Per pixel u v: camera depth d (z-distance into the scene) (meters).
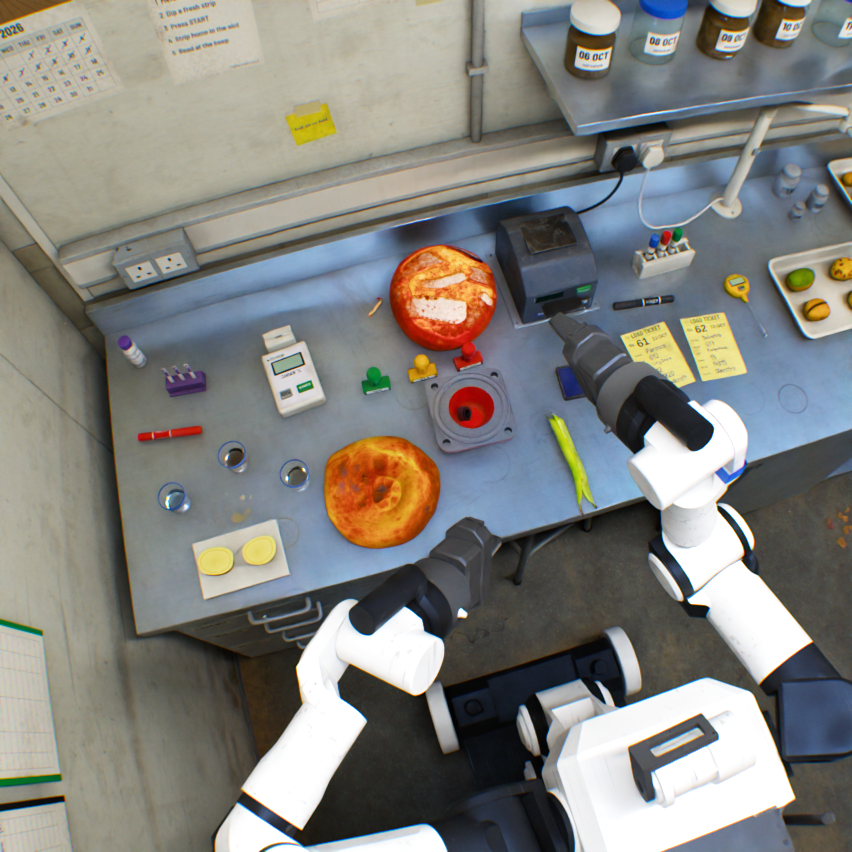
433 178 1.375
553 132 1.344
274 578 1.299
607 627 2.126
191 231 1.313
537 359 1.467
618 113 1.044
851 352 1.457
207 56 1.021
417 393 1.446
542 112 1.332
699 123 1.411
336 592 1.479
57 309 1.428
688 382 1.437
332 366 1.475
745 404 1.416
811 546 2.194
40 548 1.112
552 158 1.409
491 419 1.362
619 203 1.613
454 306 1.407
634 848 0.723
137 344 1.512
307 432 1.420
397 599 0.737
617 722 0.816
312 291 1.547
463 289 1.419
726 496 1.752
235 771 1.758
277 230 1.387
